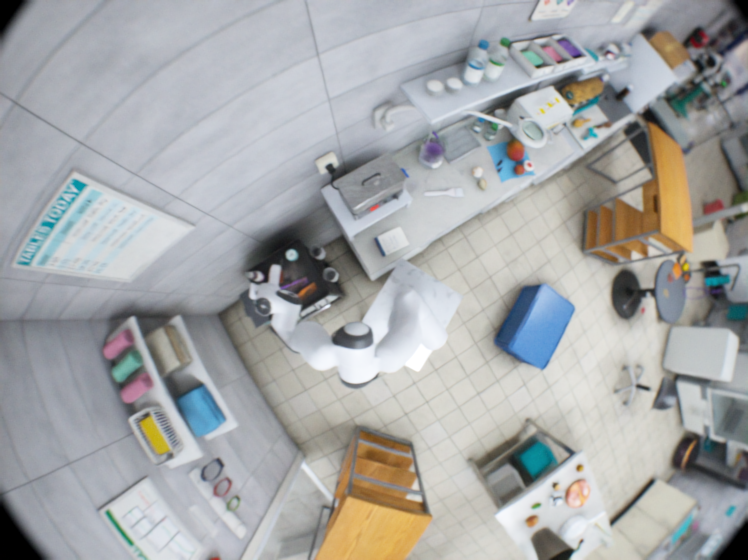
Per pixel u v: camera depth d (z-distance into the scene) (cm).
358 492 124.9
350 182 111.4
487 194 143.9
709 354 152.0
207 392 125.2
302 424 211.0
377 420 212.1
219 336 205.7
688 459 171.5
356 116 95.2
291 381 215.7
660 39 95.2
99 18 18.7
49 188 35.4
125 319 115.4
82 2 13.8
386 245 139.2
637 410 208.8
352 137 107.5
